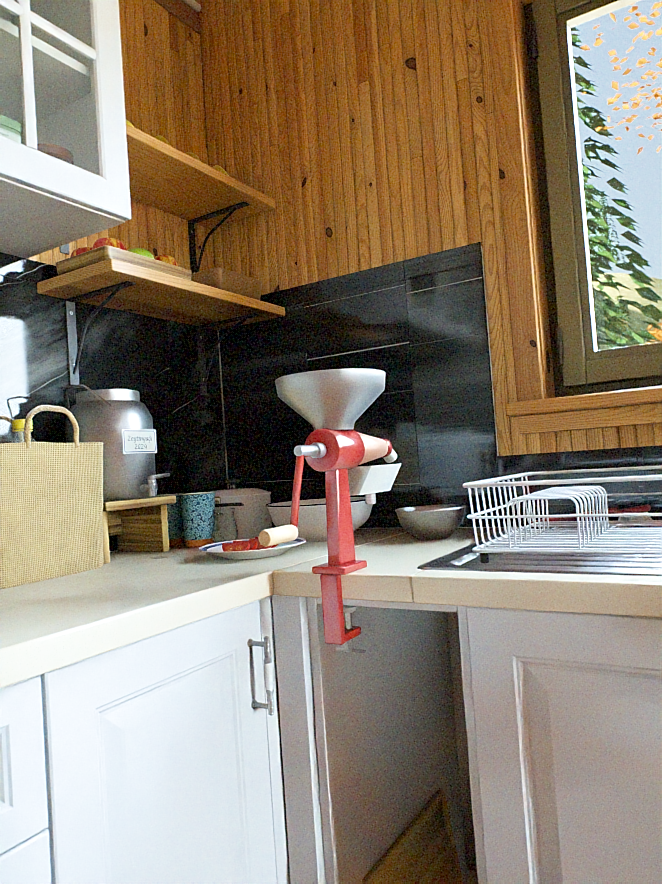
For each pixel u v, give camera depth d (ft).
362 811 3.756
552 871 2.828
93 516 4.057
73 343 4.837
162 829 2.838
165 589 3.179
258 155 6.029
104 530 4.309
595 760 2.725
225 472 6.189
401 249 5.275
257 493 5.274
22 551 3.630
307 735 3.483
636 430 4.392
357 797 3.722
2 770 2.273
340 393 3.189
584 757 2.748
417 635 4.546
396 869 3.906
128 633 2.687
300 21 5.794
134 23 5.683
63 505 3.879
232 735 3.287
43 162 3.535
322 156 5.662
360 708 3.825
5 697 2.289
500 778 2.932
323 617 3.287
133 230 5.484
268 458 5.955
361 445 3.438
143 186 5.268
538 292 4.726
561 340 4.735
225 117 6.229
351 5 5.515
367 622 3.972
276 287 5.930
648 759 2.620
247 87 6.095
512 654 2.900
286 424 5.847
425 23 5.172
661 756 2.596
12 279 4.486
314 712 3.531
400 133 5.272
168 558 4.358
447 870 4.392
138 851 2.722
